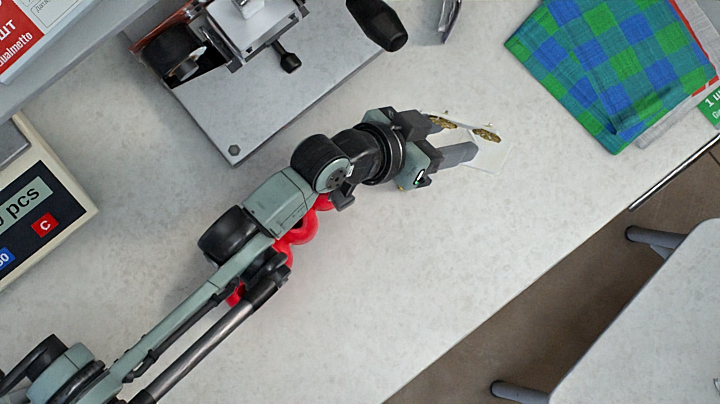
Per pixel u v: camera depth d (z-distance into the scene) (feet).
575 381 6.634
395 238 5.852
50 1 4.015
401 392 8.593
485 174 5.866
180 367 4.592
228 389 5.819
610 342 6.644
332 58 5.799
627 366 6.638
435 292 5.840
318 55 5.799
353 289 5.841
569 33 5.857
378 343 5.829
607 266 8.635
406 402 8.590
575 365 6.644
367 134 5.062
